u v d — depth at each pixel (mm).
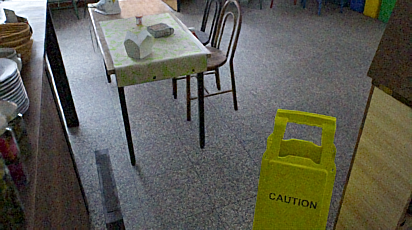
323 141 1134
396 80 1173
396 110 1233
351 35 4351
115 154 2461
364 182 1469
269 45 4111
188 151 2479
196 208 2038
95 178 2260
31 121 1077
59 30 4641
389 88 1199
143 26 2497
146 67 1974
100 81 3397
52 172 1148
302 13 5126
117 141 2588
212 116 2853
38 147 975
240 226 1926
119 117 2858
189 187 2181
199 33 3208
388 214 1374
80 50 4056
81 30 4630
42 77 1339
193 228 1919
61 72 2513
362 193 1495
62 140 1580
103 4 2731
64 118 2856
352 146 2503
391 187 1330
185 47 2162
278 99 3068
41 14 2000
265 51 3963
